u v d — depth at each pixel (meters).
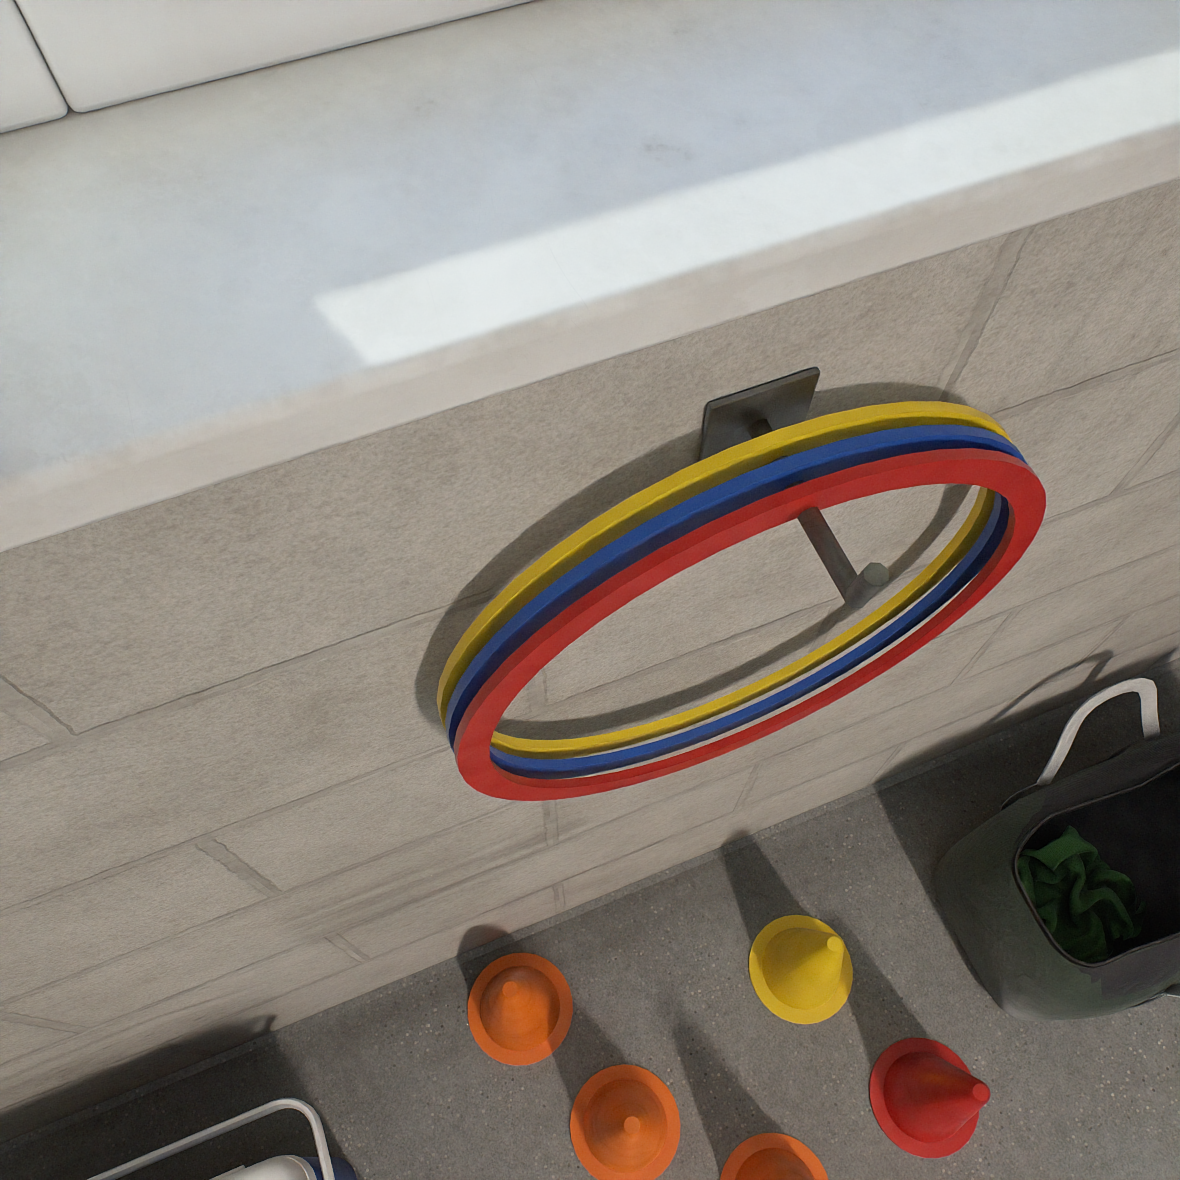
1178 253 0.561
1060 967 1.273
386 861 0.963
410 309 0.323
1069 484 0.804
